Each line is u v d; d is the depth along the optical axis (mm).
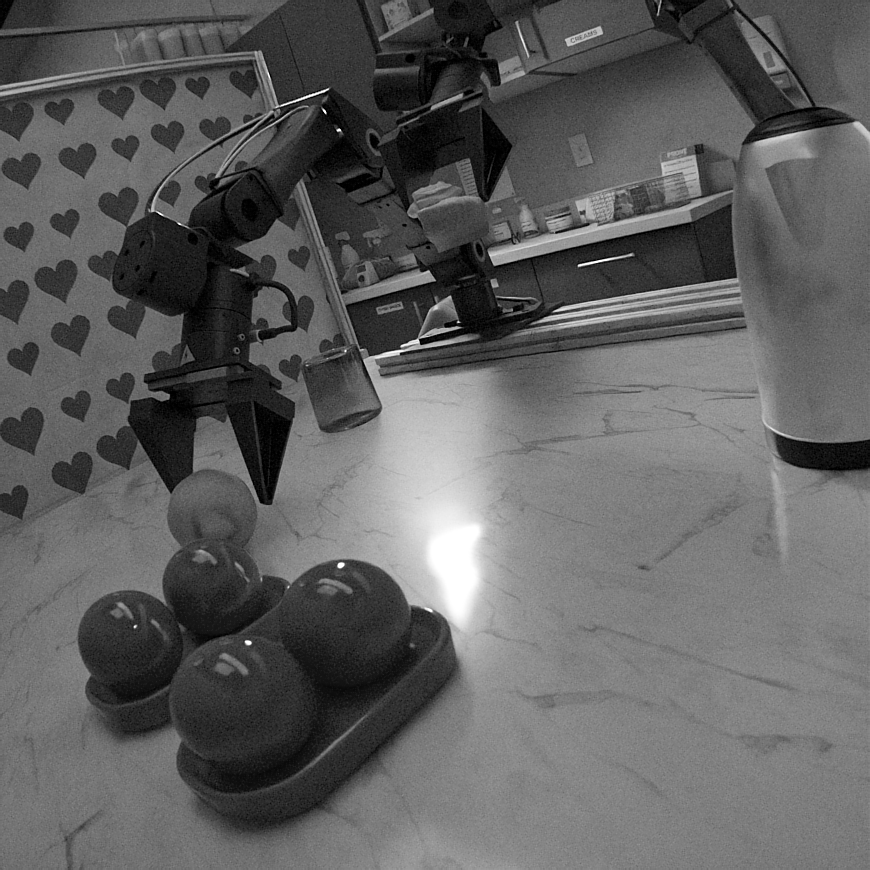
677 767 210
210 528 508
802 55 1716
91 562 643
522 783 228
